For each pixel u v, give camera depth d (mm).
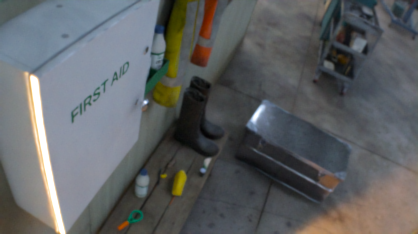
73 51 490
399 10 6860
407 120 3757
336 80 3965
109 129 765
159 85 1385
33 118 487
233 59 3706
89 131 663
